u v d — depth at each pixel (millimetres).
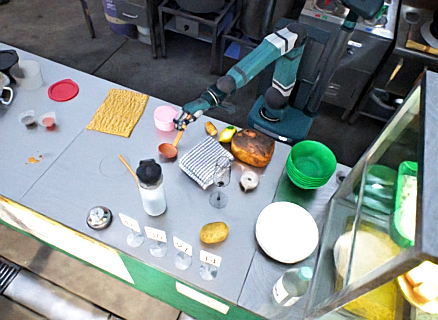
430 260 474
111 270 1529
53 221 1217
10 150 1256
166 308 1731
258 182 1221
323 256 1053
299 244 1070
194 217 1138
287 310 977
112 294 1755
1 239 1894
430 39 2061
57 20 3220
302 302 993
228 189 1214
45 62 1572
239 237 1104
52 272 1803
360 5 1093
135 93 1477
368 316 932
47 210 1119
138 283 1505
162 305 1739
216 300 1127
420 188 542
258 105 1649
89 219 1066
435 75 711
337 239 1091
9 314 1668
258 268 1046
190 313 1557
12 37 3016
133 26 3037
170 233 1097
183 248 944
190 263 1037
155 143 1321
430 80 700
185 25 2590
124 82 2750
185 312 1595
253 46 2498
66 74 1531
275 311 973
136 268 1262
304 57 1427
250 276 1029
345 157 2419
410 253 495
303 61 1444
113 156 1270
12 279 1775
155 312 1716
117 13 2706
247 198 1196
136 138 1330
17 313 1673
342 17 2073
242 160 1288
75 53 2936
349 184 1086
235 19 2683
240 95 2745
